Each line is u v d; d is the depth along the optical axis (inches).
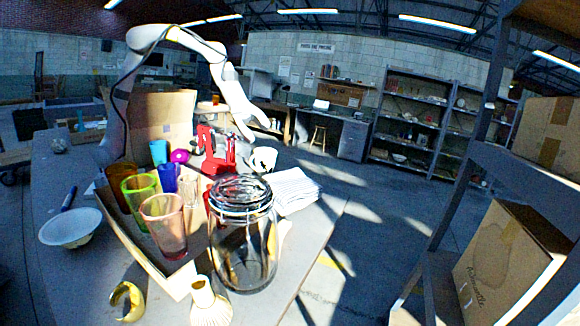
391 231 64.37
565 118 9.59
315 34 140.88
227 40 428.92
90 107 32.24
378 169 126.48
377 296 38.39
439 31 331.76
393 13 325.02
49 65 113.94
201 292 7.08
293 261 14.50
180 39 15.88
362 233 61.12
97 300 5.77
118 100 13.62
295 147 139.37
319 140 161.58
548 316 4.94
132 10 199.65
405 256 52.79
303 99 157.31
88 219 9.31
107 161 13.42
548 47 230.80
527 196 9.53
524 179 10.24
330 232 19.19
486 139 120.49
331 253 50.19
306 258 15.12
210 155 25.69
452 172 124.27
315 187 23.21
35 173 10.54
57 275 5.25
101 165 13.01
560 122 10.06
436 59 119.40
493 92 18.31
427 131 133.43
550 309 4.99
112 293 6.26
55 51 116.02
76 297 5.10
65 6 106.58
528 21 15.28
